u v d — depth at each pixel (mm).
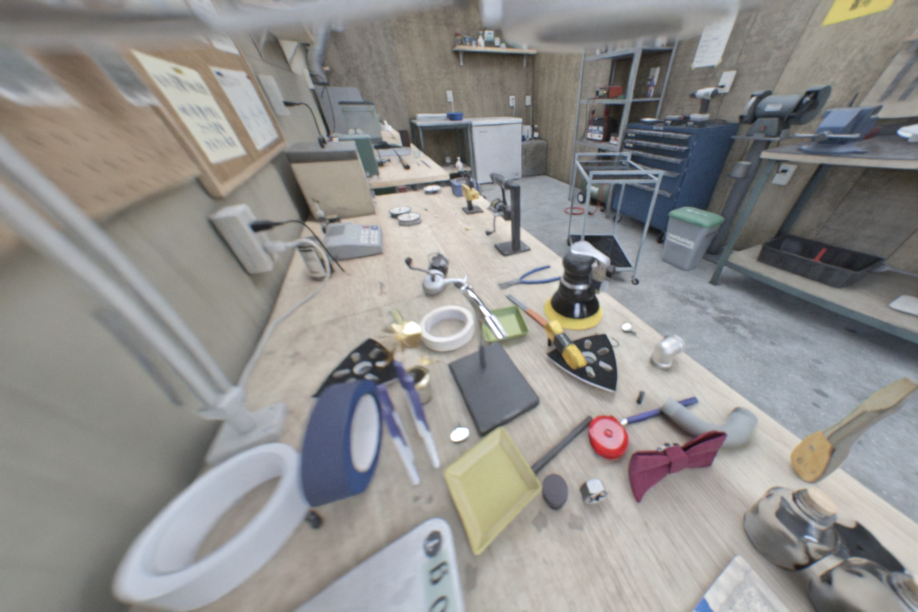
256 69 1117
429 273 633
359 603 264
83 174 328
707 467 360
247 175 677
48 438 272
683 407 393
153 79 503
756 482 350
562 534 307
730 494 339
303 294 674
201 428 392
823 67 1783
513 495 326
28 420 265
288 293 678
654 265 2191
